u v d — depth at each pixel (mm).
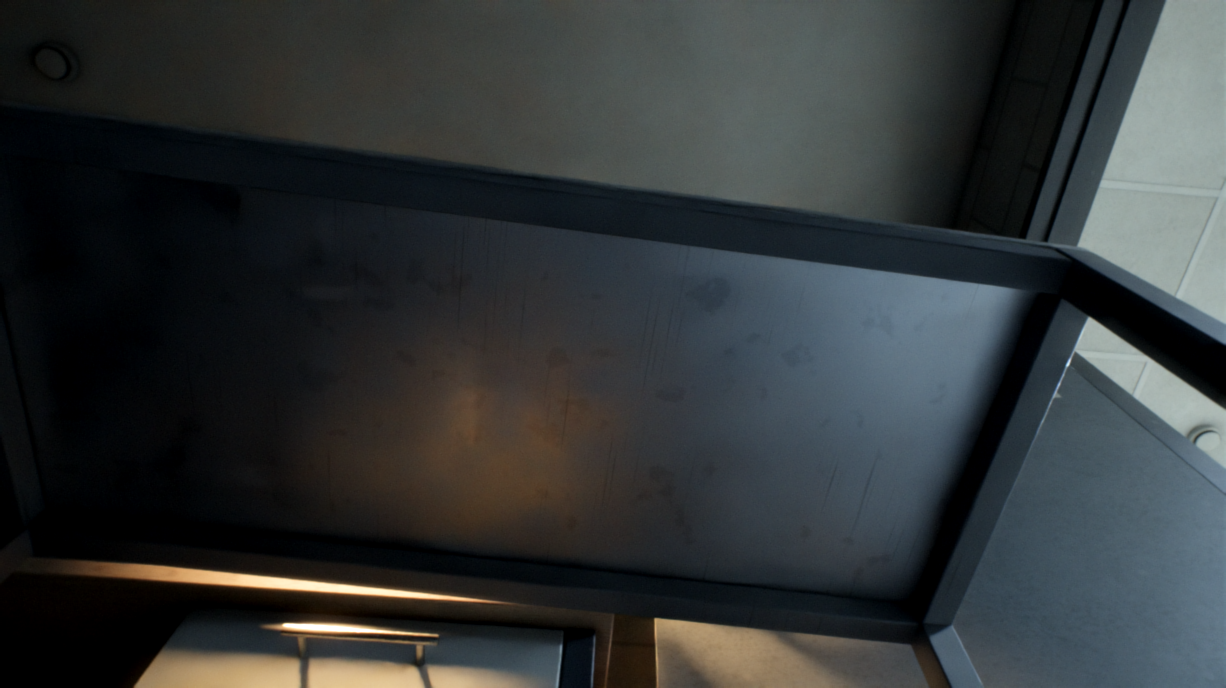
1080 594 1060
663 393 770
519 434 791
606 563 864
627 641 1673
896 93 2217
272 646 875
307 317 735
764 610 848
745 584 877
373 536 849
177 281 720
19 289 724
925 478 813
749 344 746
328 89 2218
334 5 2123
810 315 733
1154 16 1731
